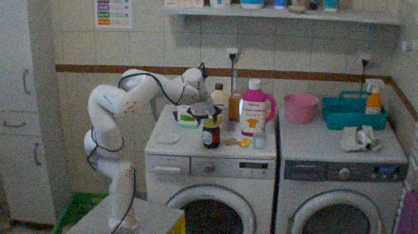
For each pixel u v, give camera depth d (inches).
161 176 90.99
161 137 92.97
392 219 90.02
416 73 86.05
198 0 96.20
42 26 101.82
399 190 87.34
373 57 102.81
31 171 108.79
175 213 80.19
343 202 87.35
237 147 89.77
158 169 89.09
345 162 86.22
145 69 109.26
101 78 111.21
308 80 106.49
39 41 100.88
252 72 107.06
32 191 111.07
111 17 105.28
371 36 100.90
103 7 104.54
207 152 88.03
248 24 103.01
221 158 88.14
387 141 91.53
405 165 85.01
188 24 104.32
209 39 105.17
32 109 102.33
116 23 105.71
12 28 95.44
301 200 90.10
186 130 96.43
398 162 84.91
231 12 92.91
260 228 93.48
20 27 95.19
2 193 127.91
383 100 106.39
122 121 114.97
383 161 85.13
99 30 106.74
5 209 125.83
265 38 103.82
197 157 88.52
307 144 90.76
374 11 98.00
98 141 69.76
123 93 65.11
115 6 104.21
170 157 89.01
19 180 110.27
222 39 104.88
